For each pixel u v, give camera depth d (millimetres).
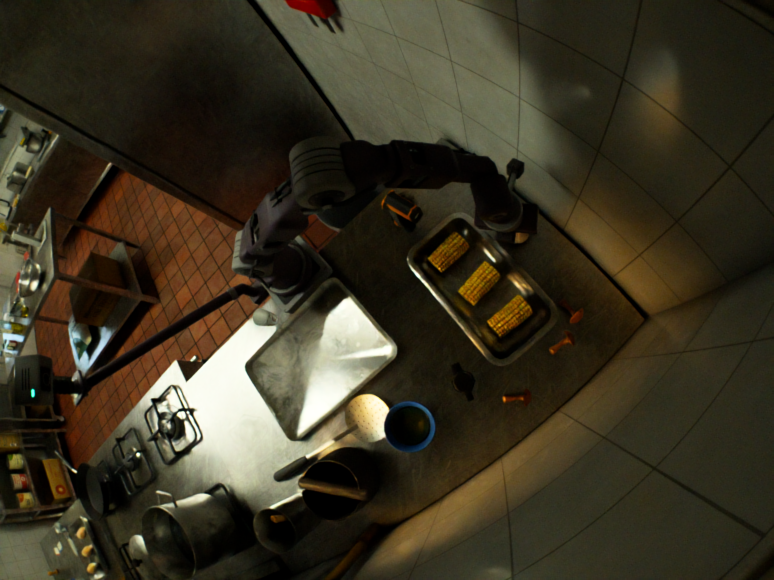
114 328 2397
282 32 1079
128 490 1048
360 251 839
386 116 1061
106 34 758
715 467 112
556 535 216
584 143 391
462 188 760
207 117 1226
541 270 647
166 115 1116
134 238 2870
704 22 109
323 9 615
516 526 290
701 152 207
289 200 432
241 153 1459
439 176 399
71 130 920
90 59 787
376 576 412
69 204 3130
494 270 646
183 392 1025
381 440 716
